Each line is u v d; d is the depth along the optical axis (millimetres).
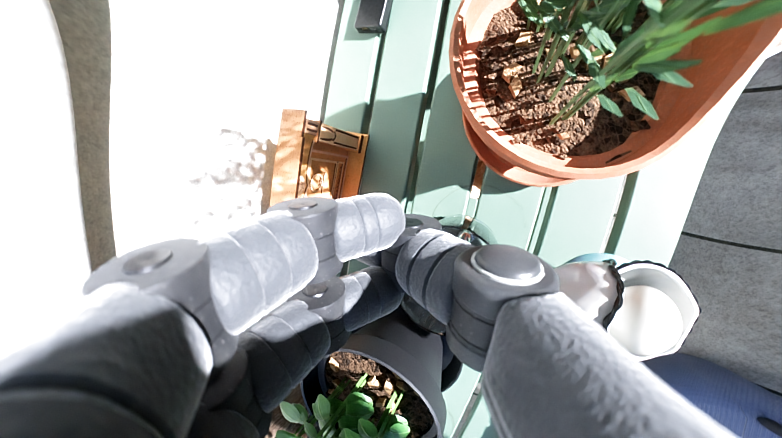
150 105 136
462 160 229
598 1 95
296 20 224
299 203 72
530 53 115
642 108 51
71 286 94
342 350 167
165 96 143
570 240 200
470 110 112
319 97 292
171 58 138
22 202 77
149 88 132
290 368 61
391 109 250
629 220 177
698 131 145
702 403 523
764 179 528
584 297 108
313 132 195
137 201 144
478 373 251
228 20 164
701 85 78
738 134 534
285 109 183
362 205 77
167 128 152
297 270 58
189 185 179
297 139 182
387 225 79
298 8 221
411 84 238
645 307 124
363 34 250
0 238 75
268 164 250
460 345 62
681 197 156
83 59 98
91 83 103
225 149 201
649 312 121
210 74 168
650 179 165
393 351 168
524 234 216
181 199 175
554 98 113
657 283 146
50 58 75
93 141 111
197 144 177
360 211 76
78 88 99
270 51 211
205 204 196
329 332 78
